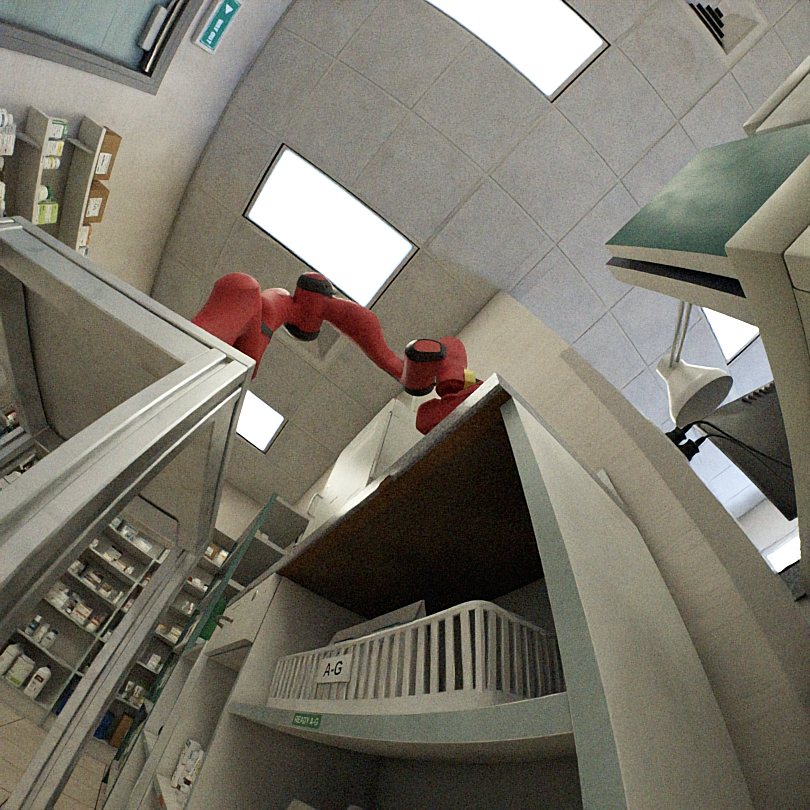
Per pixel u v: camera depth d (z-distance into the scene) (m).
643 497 0.409
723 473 2.337
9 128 0.519
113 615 1.559
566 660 0.107
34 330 0.277
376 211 1.769
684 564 0.297
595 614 0.121
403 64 1.280
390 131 1.503
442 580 0.491
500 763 0.280
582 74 1.154
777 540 2.088
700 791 0.068
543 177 1.517
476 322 1.890
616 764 0.062
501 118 1.381
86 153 0.873
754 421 0.427
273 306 0.712
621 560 0.211
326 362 2.363
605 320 1.885
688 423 0.482
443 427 0.349
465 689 0.164
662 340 1.867
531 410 0.331
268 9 1.040
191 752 0.403
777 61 0.700
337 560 0.500
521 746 0.117
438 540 0.433
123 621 0.279
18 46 0.353
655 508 0.380
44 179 0.829
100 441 0.139
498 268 1.845
